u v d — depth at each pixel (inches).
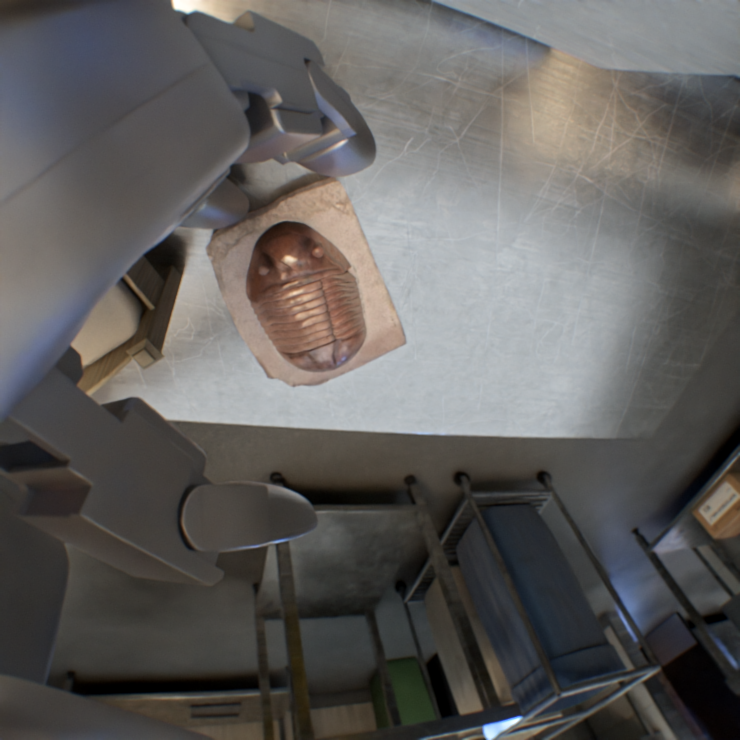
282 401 10.83
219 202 6.37
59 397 2.68
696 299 11.57
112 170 2.06
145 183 2.23
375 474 66.97
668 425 76.34
